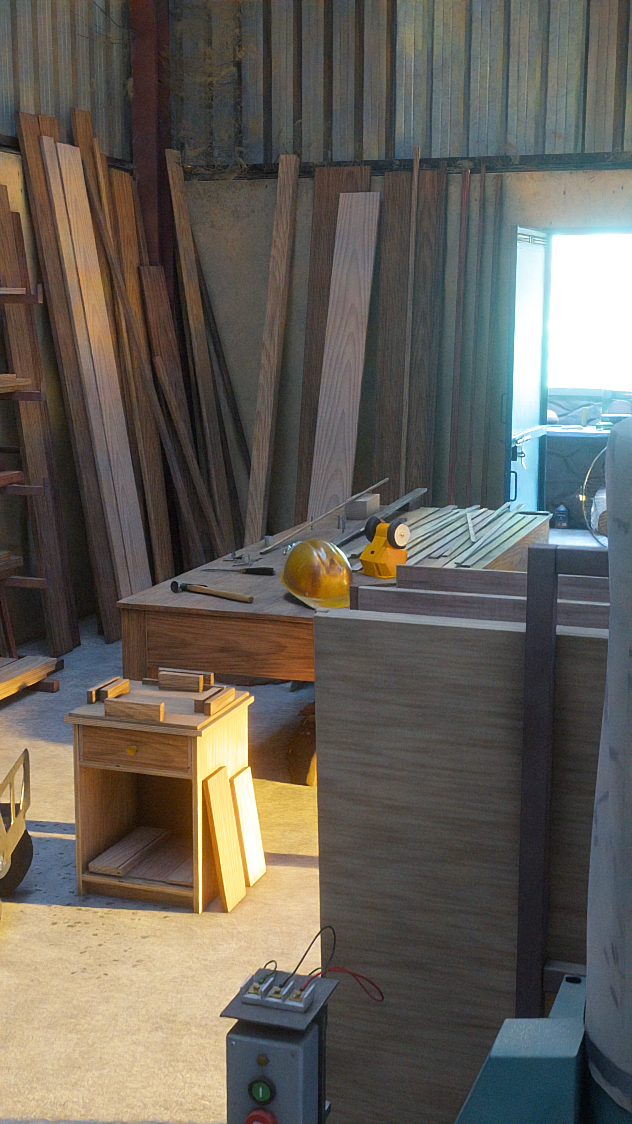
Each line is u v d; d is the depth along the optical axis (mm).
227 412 8828
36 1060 3384
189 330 8746
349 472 8045
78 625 7888
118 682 4381
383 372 8309
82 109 7907
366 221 8207
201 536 8372
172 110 8721
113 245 7896
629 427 1609
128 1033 3506
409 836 2333
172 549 8830
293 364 8633
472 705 2241
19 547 7358
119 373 7972
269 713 6212
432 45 8159
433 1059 2418
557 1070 1731
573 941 2281
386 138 8329
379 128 8323
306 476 8372
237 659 4534
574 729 2195
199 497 8234
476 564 5304
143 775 4602
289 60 8431
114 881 4261
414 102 8231
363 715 2308
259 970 2034
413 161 8283
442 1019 2394
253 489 8249
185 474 8319
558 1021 1815
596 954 1753
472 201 8117
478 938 2335
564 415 11294
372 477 8372
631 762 1617
